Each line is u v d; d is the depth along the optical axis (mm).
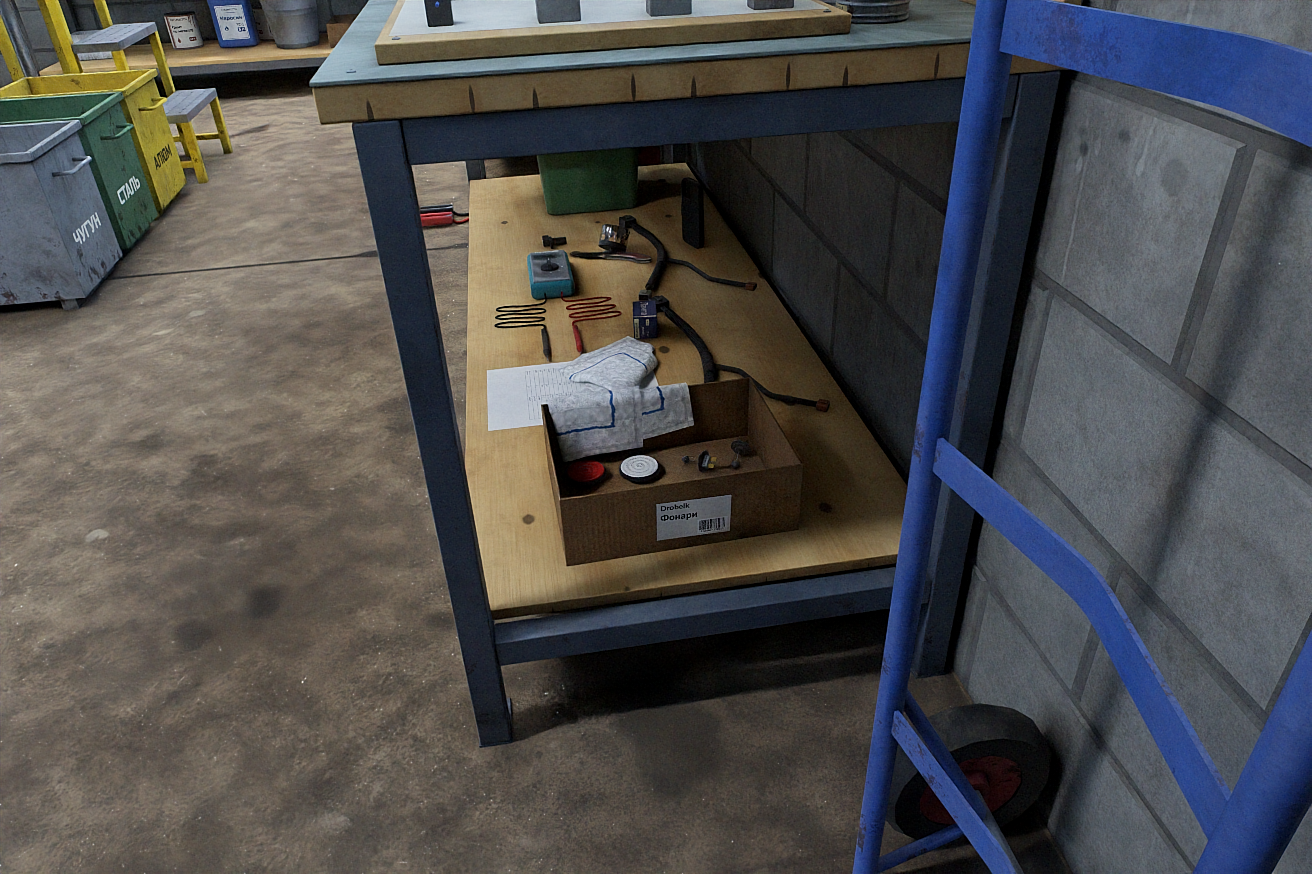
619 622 1134
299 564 1529
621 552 1204
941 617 1216
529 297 1930
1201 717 782
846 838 1076
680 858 1061
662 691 1273
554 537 1251
